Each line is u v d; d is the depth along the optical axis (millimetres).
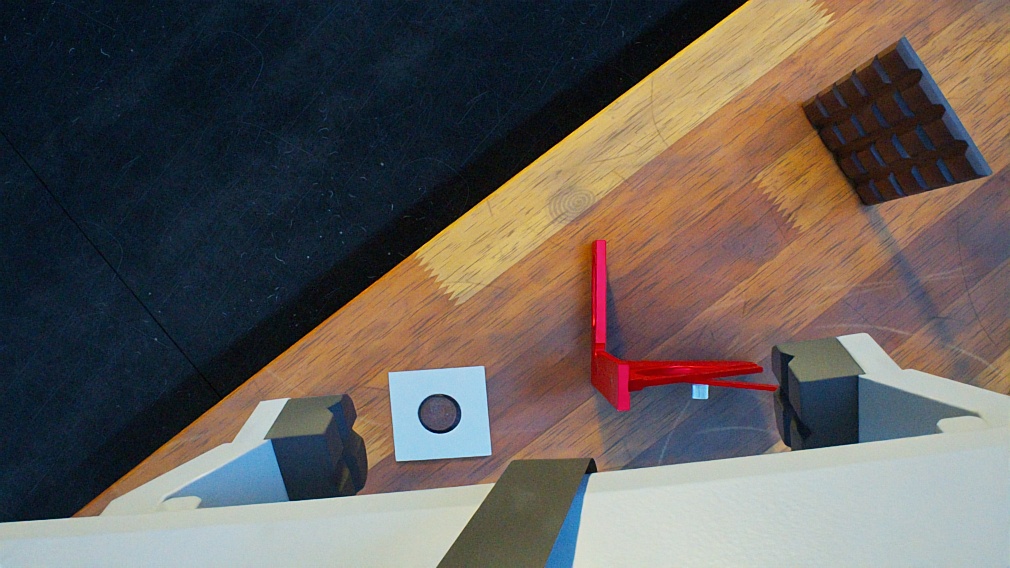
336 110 1309
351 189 1307
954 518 72
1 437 1309
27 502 1307
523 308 461
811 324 459
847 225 459
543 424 460
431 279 462
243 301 1307
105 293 1310
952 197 459
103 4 1317
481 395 460
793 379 123
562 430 460
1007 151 459
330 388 462
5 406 1309
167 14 1315
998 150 459
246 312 1306
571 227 461
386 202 1306
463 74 1307
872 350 125
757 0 462
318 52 1311
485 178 1304
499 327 461
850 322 459
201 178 1310
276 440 127
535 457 460
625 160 462
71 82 1316
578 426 460
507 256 462
